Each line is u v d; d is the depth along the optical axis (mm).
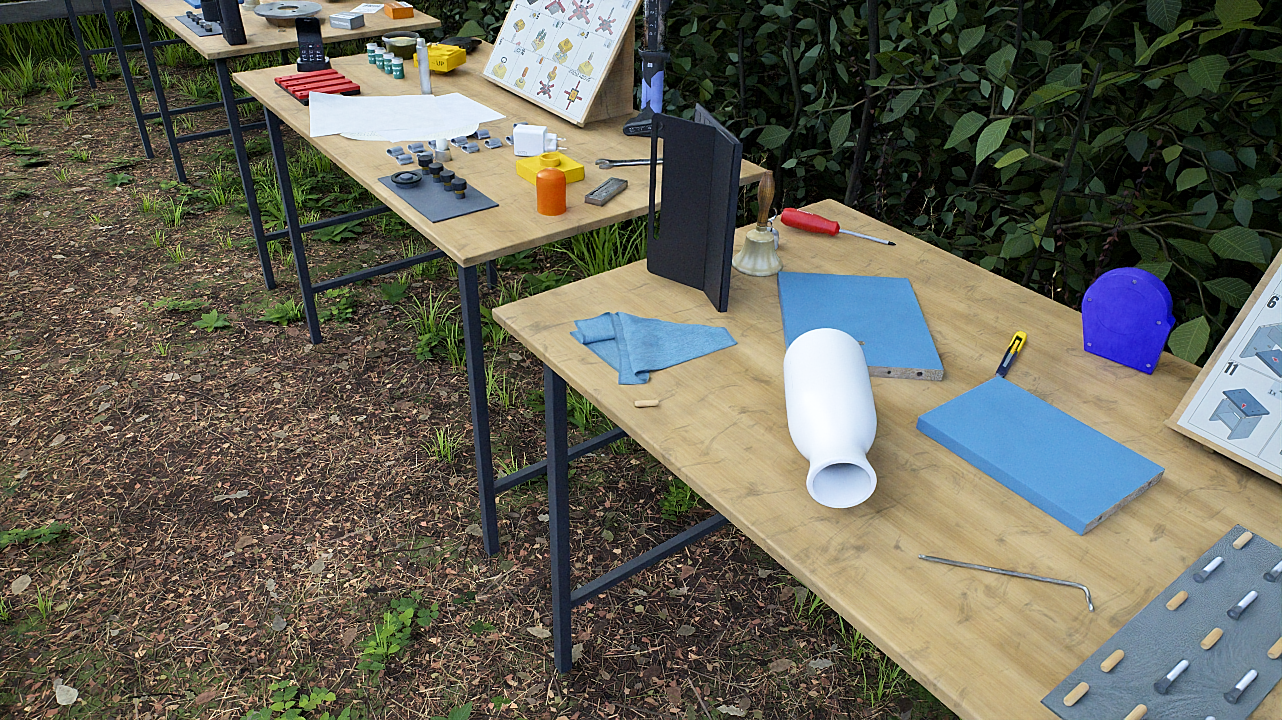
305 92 2061
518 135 1796
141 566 1890
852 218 1615
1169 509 998
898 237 1555
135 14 3179
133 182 3532
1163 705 784
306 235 3185
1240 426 1053
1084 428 1087
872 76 2017
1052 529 967
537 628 1783
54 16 4433
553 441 1386
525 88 2092
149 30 5020
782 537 946
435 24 2714
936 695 806
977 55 2786
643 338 1237
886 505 992
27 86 4305
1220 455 1080
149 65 3278
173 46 4789
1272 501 1013
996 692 795
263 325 2684
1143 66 2431
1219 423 1067
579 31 1995
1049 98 1574
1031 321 1330
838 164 2863
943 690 797
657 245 1390
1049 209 2257
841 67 2326
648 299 1355
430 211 1584
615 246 2873
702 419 1112
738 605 1844
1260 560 933
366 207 3395
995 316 1340
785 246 1515
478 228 1542
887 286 1370
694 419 1112
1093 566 924
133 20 5037
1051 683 804
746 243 1428
